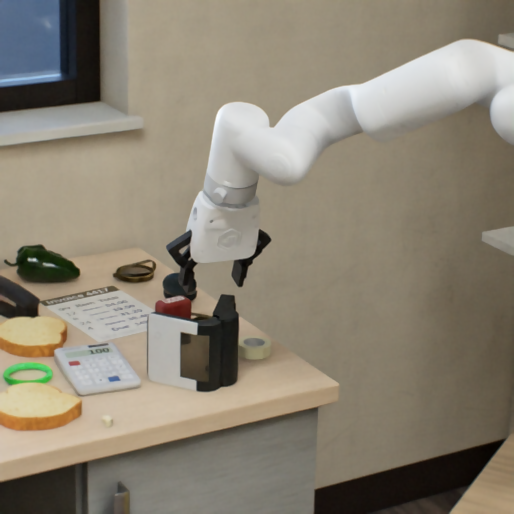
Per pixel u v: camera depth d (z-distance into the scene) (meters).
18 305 2.581
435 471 3.563
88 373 2.367
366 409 3.397
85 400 2.311
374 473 3.468
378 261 3.282
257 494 2.410
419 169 3.261
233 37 2.926
